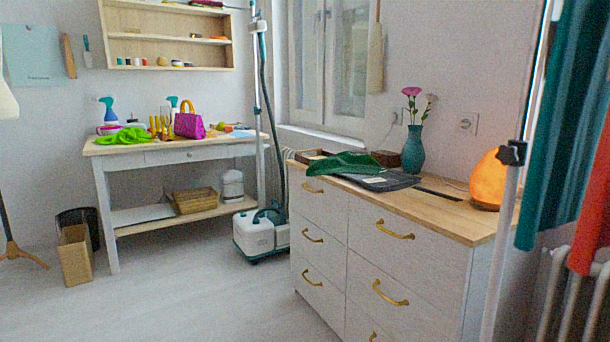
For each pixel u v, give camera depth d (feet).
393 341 3.585
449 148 4.224
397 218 3.277
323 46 6.961
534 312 3.587
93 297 5.738
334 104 6.939
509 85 3.494
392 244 3.391
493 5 3.528
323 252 4.645
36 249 7.251
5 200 6.823
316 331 4.943
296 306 5.496
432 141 4.436
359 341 4.158
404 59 4.663
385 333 3.686
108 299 5.684
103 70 7.206
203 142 6.642
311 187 4.694
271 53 8.314
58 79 6.797
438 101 4.272
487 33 3.620
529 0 3.232
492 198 3.097
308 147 7.336
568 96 1.646
